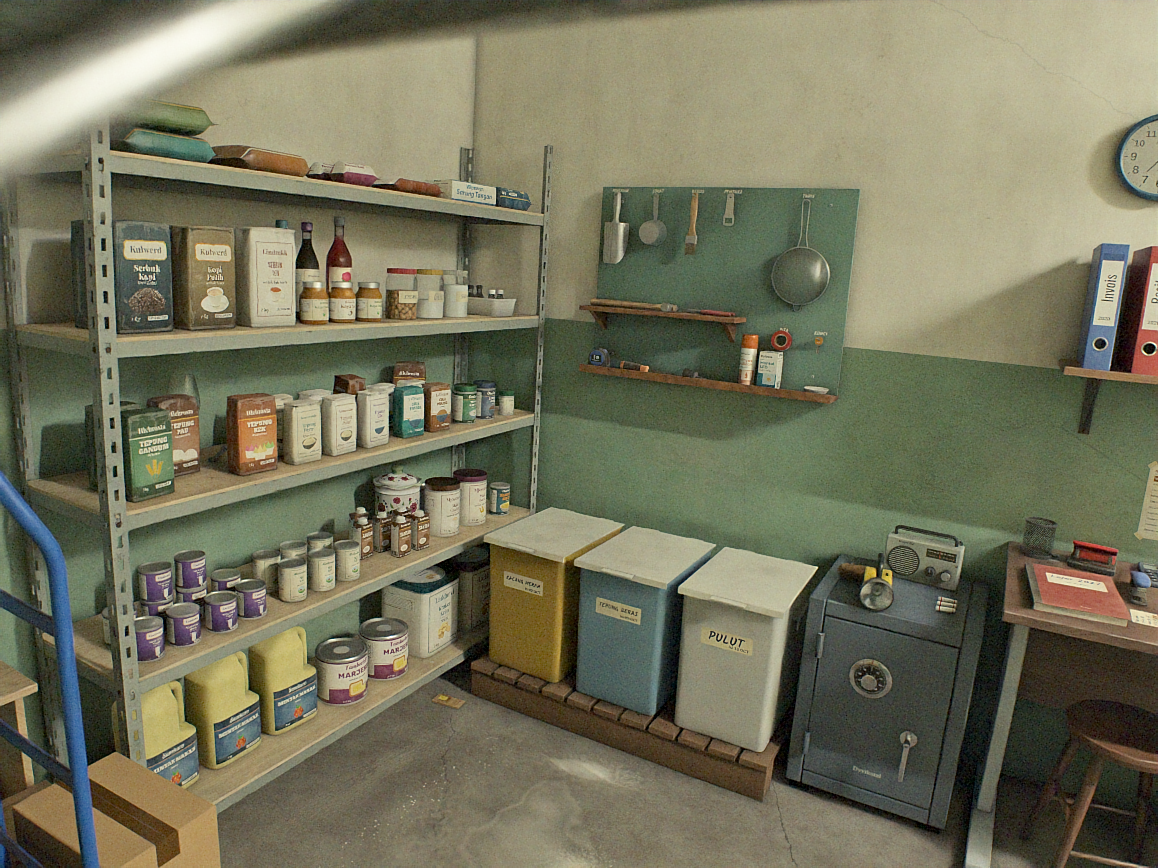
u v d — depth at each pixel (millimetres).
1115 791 2211
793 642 2354
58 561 1109
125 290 1587
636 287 2717
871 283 2366
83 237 1618
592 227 2803
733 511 2691
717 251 2557
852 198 2327
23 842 1400
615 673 2429
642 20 2600
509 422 2812
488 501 3125
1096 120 2017
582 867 1918
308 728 2241
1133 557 2116
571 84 2763
